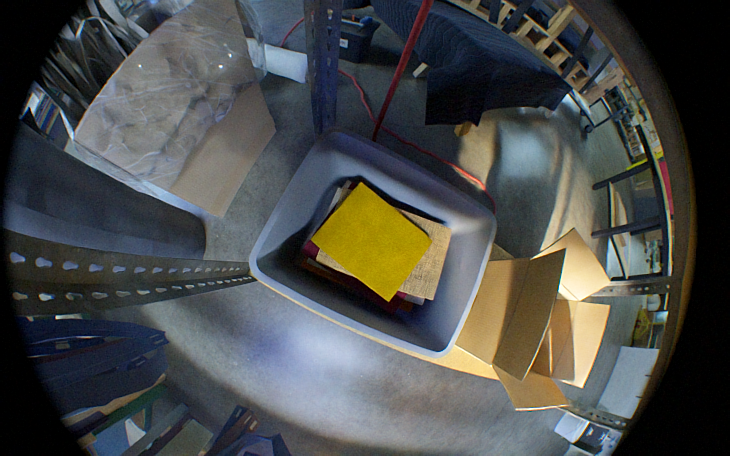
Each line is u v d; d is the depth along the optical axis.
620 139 1.906
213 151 0.570
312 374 0.737
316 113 0.501
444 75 0.640
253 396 0.687
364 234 0.467
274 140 0.894
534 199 0.984
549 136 1.130
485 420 0.725
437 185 0.435
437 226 0.512
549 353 0.450
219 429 0.613
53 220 0.104
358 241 0.463
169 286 0.239
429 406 0.738
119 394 0.058
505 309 0.445
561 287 0.451
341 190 0.548
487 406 0.745
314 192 0.529
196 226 0.735
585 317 0.374
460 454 0.667
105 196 0.272
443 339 0.392
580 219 1.030
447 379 0.770
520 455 0.629
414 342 0.379
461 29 0.512
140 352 0.113
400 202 0.587
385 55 1.065
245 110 0.614
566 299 0.494
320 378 0.736
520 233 0.931
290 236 0.508
